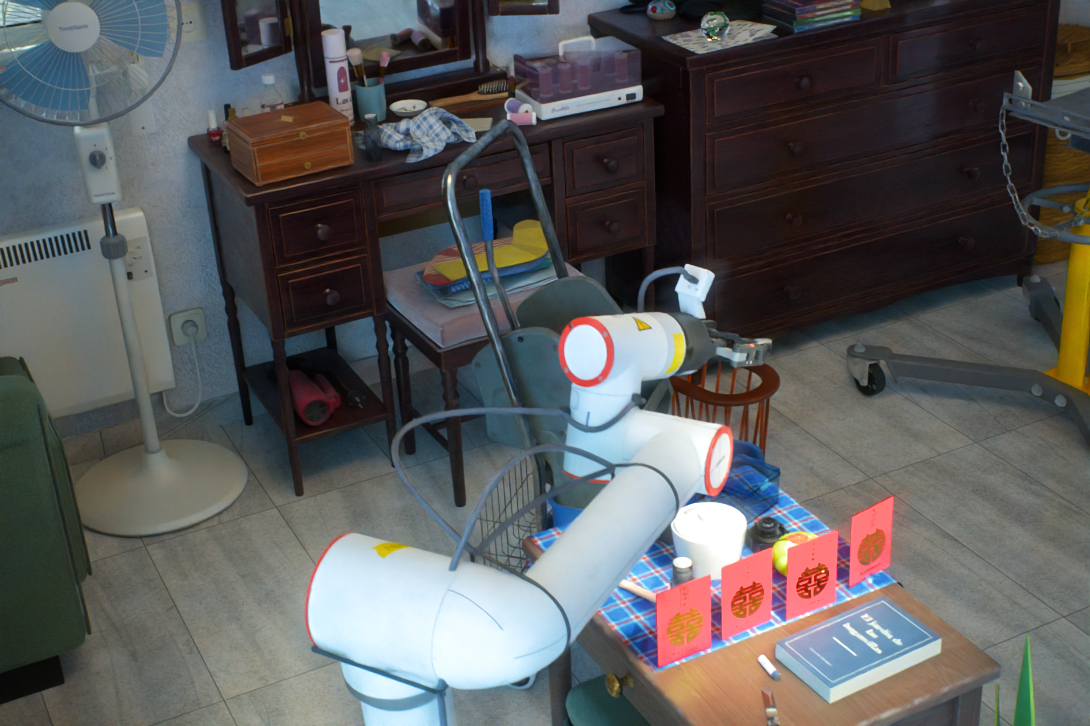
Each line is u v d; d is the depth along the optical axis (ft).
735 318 12.824
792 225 12.585
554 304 9.312
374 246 11.187
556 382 8.699
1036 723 9.086
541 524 8.964
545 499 5.225
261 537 11.265
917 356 12.526
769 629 6.808
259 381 12.371
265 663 9.961
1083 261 11.581
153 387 12.146
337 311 11.248
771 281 12.848
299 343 12.865
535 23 12.728
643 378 5.943
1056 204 11.714
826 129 12.502
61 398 11.827
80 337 11.710
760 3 12.566
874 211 13.069
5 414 8.953
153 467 11.722
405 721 5.003
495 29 12.585
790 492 11.433
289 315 11.085
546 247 11.290
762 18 12.343
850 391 12.741
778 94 12.152
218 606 10.539
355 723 9.399
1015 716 5.198
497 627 4.651
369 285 11.286
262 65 11.814
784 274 12.883
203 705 9.622
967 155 13.307
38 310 11.483
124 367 11.964
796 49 12.094
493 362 8.786
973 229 13.675
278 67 11.877
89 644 10.236
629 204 12.029
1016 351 13.210
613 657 7.006
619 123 11.655
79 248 11.461
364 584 4.799
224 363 12.623
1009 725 9.083
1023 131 13.525
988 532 10.844
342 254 11.095
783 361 13.268
